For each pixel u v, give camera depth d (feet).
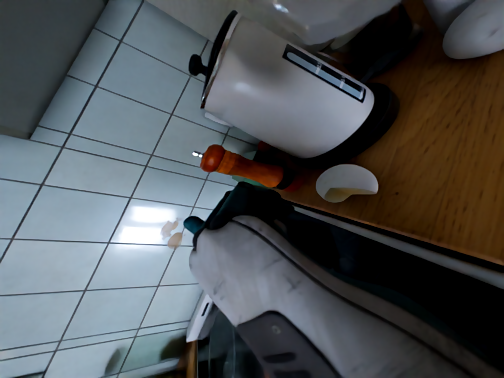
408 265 0.388
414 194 0.422
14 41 0.683
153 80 1.122
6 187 0.880
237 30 0.384
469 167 0.355
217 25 1.123
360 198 0.547
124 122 1.075
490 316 0.274
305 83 0.457
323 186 0.560
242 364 0.738
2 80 0.700
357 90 0.512
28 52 0.741
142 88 1.099
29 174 0.913
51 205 0.962
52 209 0.965
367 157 0.586
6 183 0.879
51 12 0.757
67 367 1.067
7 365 0.946
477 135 0.364
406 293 0.372
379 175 0.522
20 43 0.703
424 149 0.442
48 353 1.019
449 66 0.471
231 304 0.177
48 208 0.958
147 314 1.246
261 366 0.642
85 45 0.960
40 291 0.977
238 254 0.164
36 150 0.916
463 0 0.414
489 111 0.363
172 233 1.269
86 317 1.085
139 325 1.229
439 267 0.345
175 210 1.263
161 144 1.179
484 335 0.272
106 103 1.027
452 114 0.419
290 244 0.183
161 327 1.299
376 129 0.538
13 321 0.940
